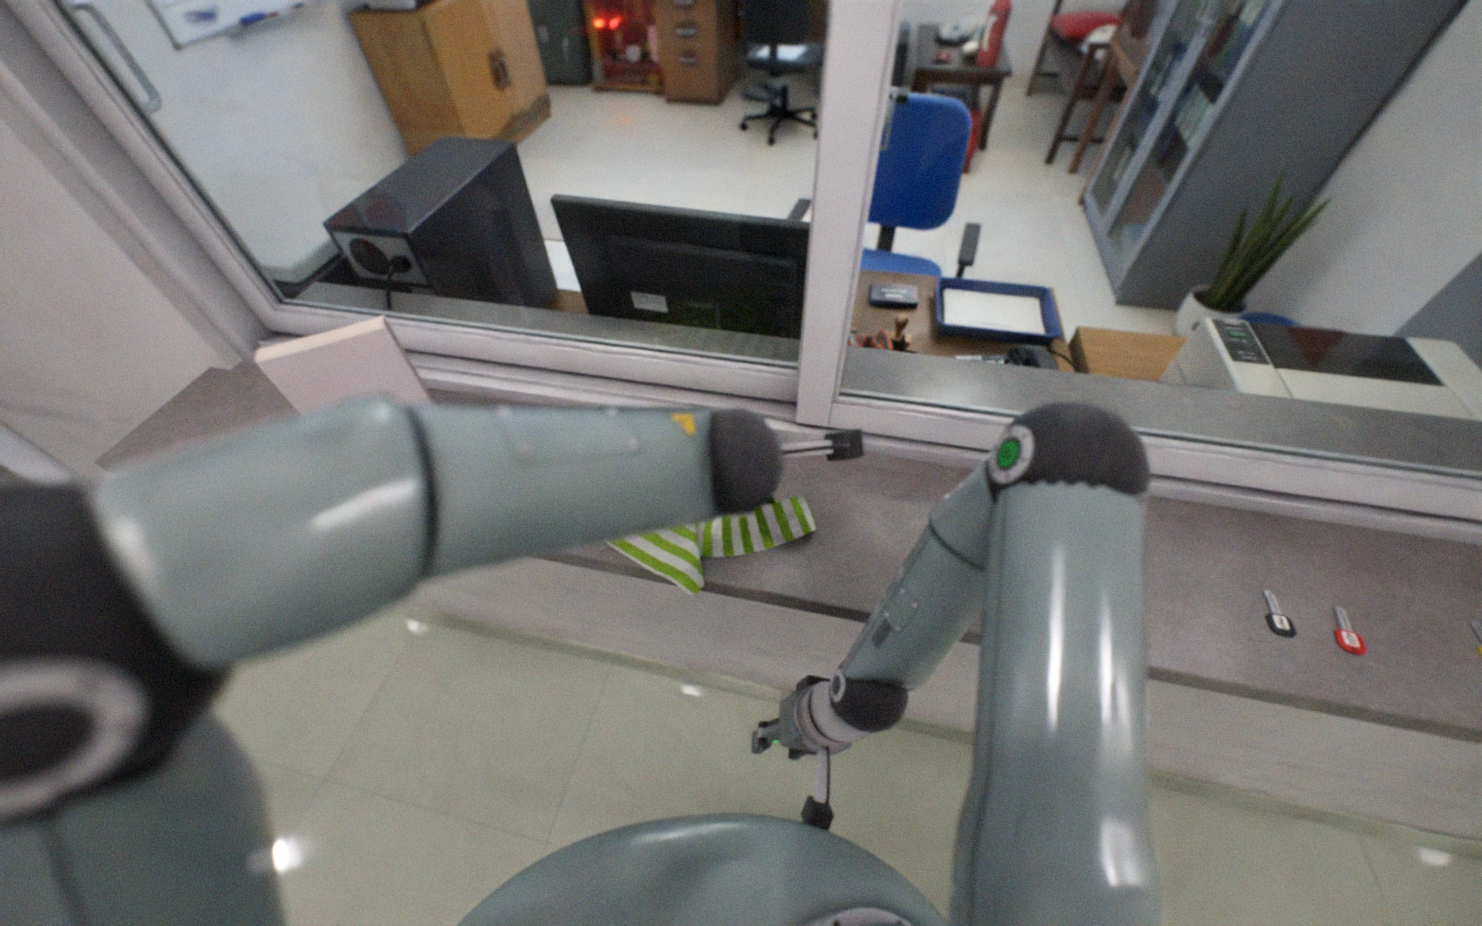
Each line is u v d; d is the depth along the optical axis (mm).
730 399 777
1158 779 1305
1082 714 298
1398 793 1098
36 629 133
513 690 1533
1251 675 543
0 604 130
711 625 1224
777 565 633
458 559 212
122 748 147
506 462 218
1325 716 939
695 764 1405
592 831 1320
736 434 332
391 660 1595
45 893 145
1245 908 1200
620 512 261
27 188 679
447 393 830
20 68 594
